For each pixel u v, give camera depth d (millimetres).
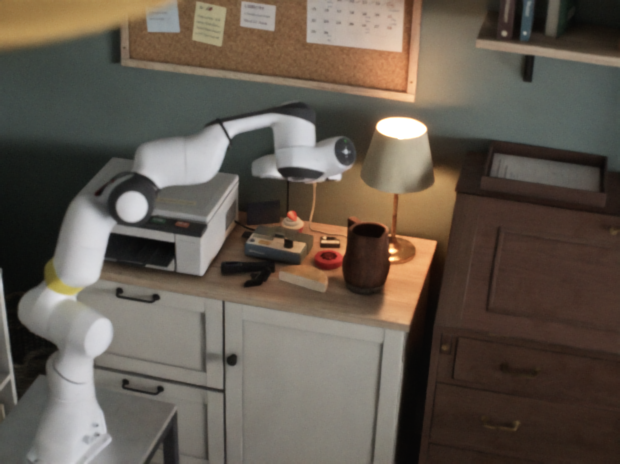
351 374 3131
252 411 3285
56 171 3641
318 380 3170
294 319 3085
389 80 3188
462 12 3050
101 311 3254
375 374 3110
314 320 3069
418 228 3401
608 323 2874
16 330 3822
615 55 2764
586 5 2950
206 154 2558
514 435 3074
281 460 3347
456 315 2948
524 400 3011
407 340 3112
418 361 3518
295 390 3208
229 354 3199
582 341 2877
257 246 3239
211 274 3178
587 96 3070
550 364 2937
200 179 2577
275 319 3101
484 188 3007
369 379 3123
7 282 3918
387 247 3073
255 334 3150
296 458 3329
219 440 3364
